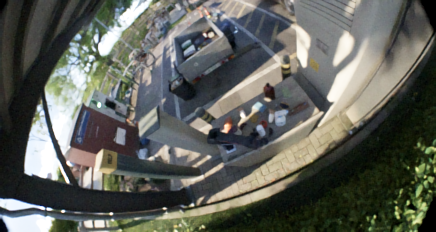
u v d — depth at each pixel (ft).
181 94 8.883
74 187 2.207
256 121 3.554
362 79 2.149
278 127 3.210
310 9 1.740
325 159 3.920
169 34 18.879
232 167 6.097
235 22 11.023
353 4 0.824
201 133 5.248
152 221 6.480
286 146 4.485
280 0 7.887
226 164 3.370
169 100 10.800
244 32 9.723
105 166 2.720
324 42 1.992
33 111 1.710
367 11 0.684
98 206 2.656
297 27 2.591
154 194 4.950
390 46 1.014
